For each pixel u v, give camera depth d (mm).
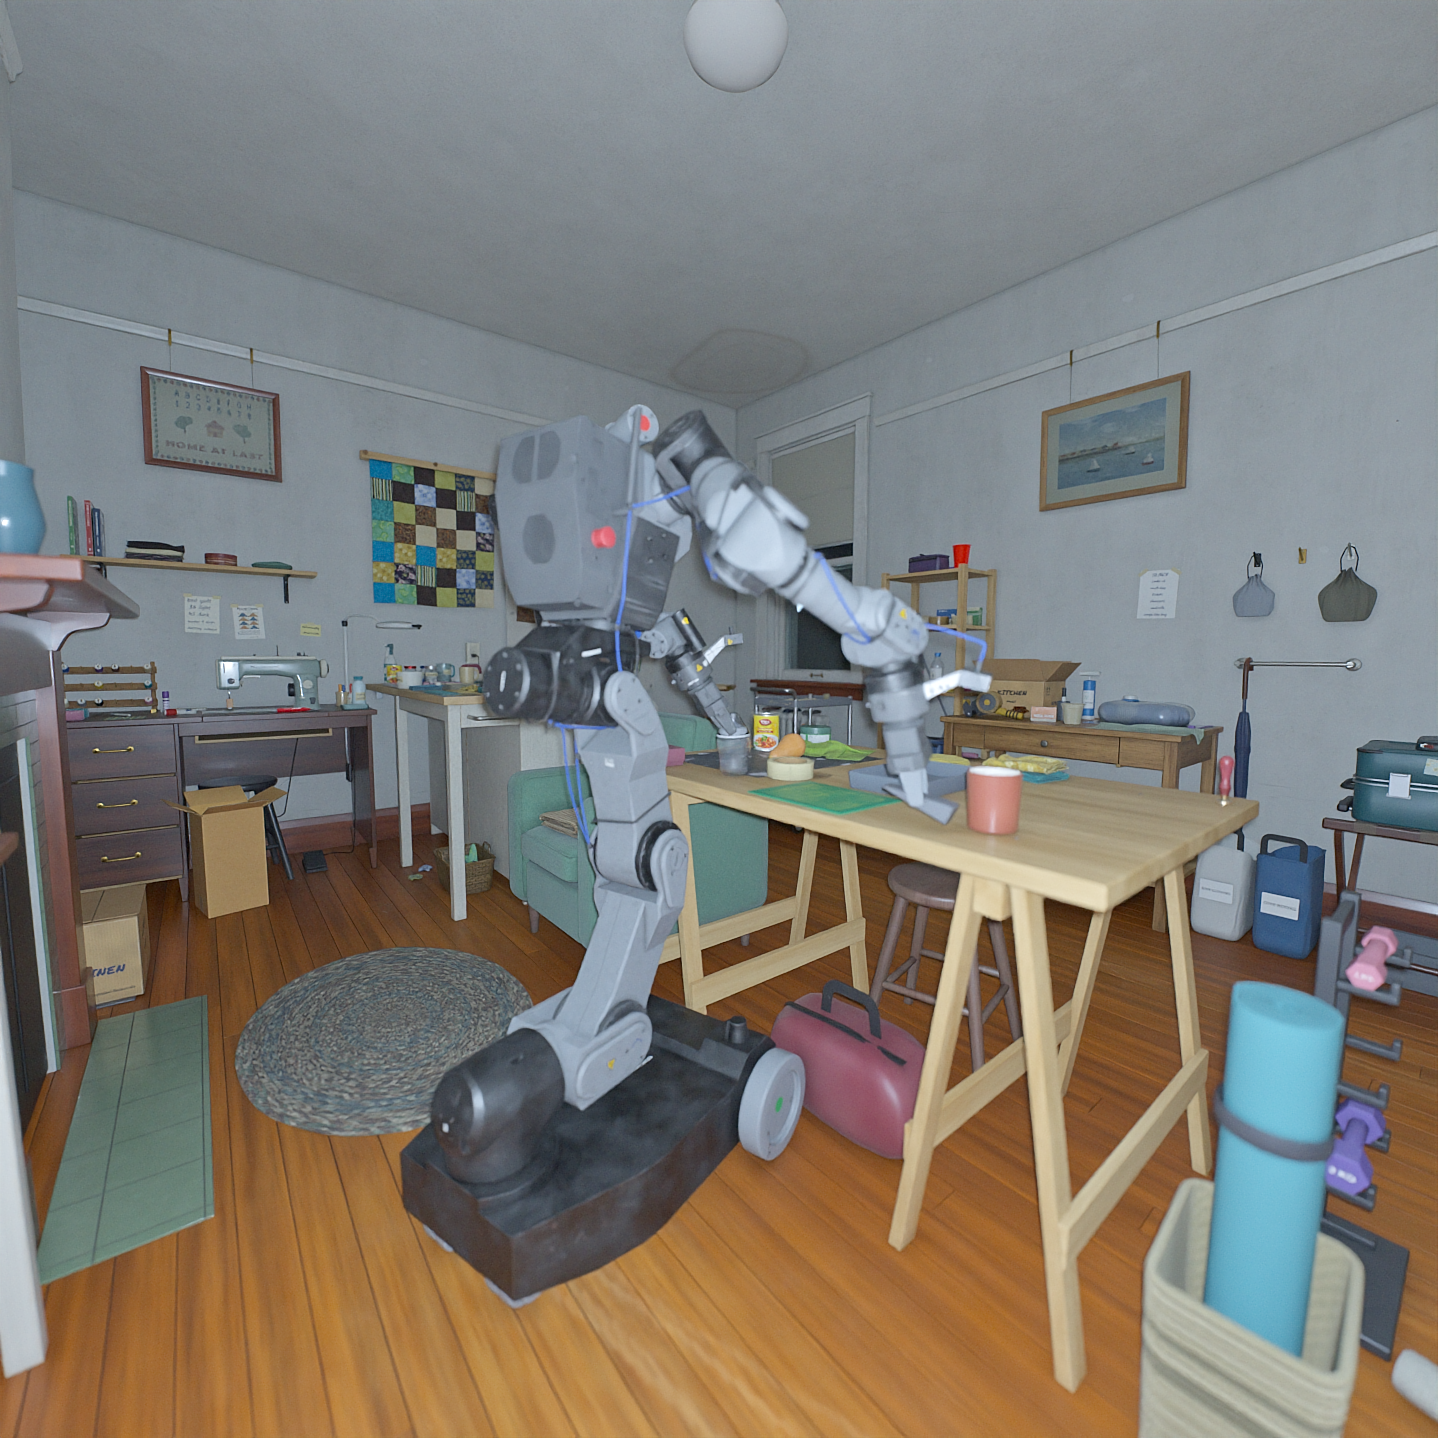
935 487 3659
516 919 2491
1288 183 2408
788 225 2810
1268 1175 699
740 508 889
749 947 2265
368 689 3397
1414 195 2152
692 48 1772
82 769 2390
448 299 3405
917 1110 1048
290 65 2015
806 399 4382
